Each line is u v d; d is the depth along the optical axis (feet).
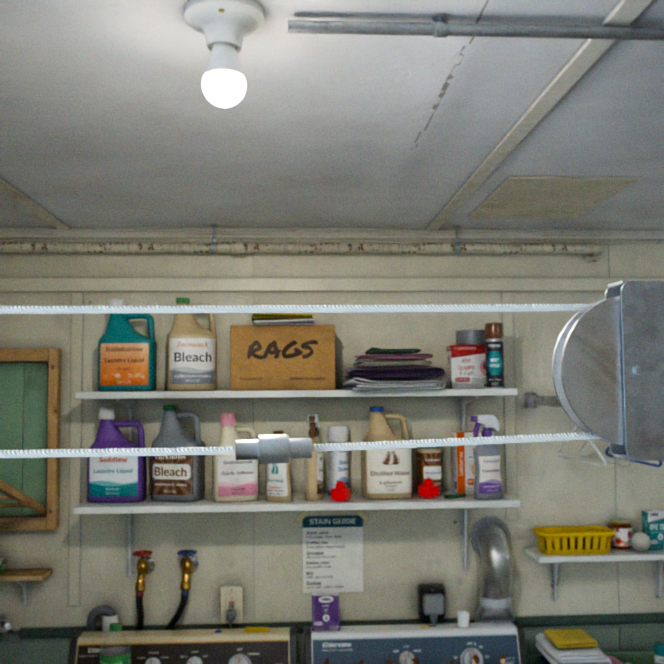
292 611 8.499
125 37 3.933
